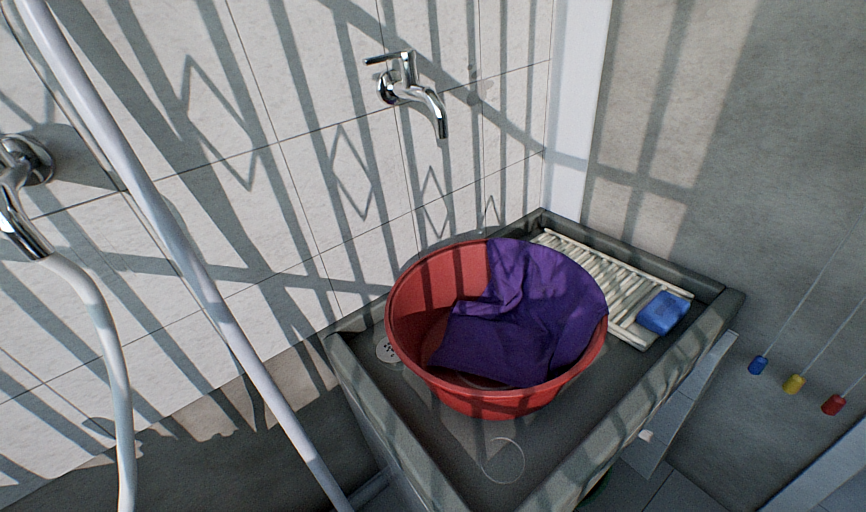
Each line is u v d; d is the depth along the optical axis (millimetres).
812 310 604
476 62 668
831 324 591
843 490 939
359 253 698
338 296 713
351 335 749
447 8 588
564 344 593
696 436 918
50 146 386
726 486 911
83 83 339
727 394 798
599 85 724
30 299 432
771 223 597
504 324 711
